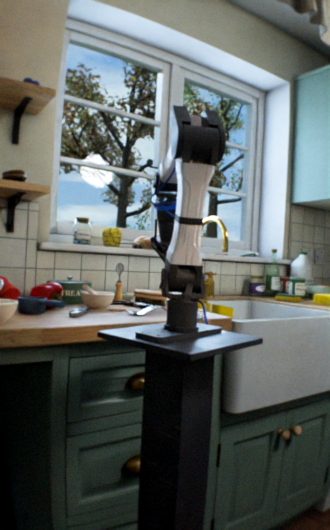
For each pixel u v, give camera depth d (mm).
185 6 1751
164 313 1127
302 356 1280
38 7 1368
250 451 1226
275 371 1208
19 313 991
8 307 820
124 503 973
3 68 1319
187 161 704
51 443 861
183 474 723
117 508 959
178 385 717
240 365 1125
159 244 1018
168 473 725
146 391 770
